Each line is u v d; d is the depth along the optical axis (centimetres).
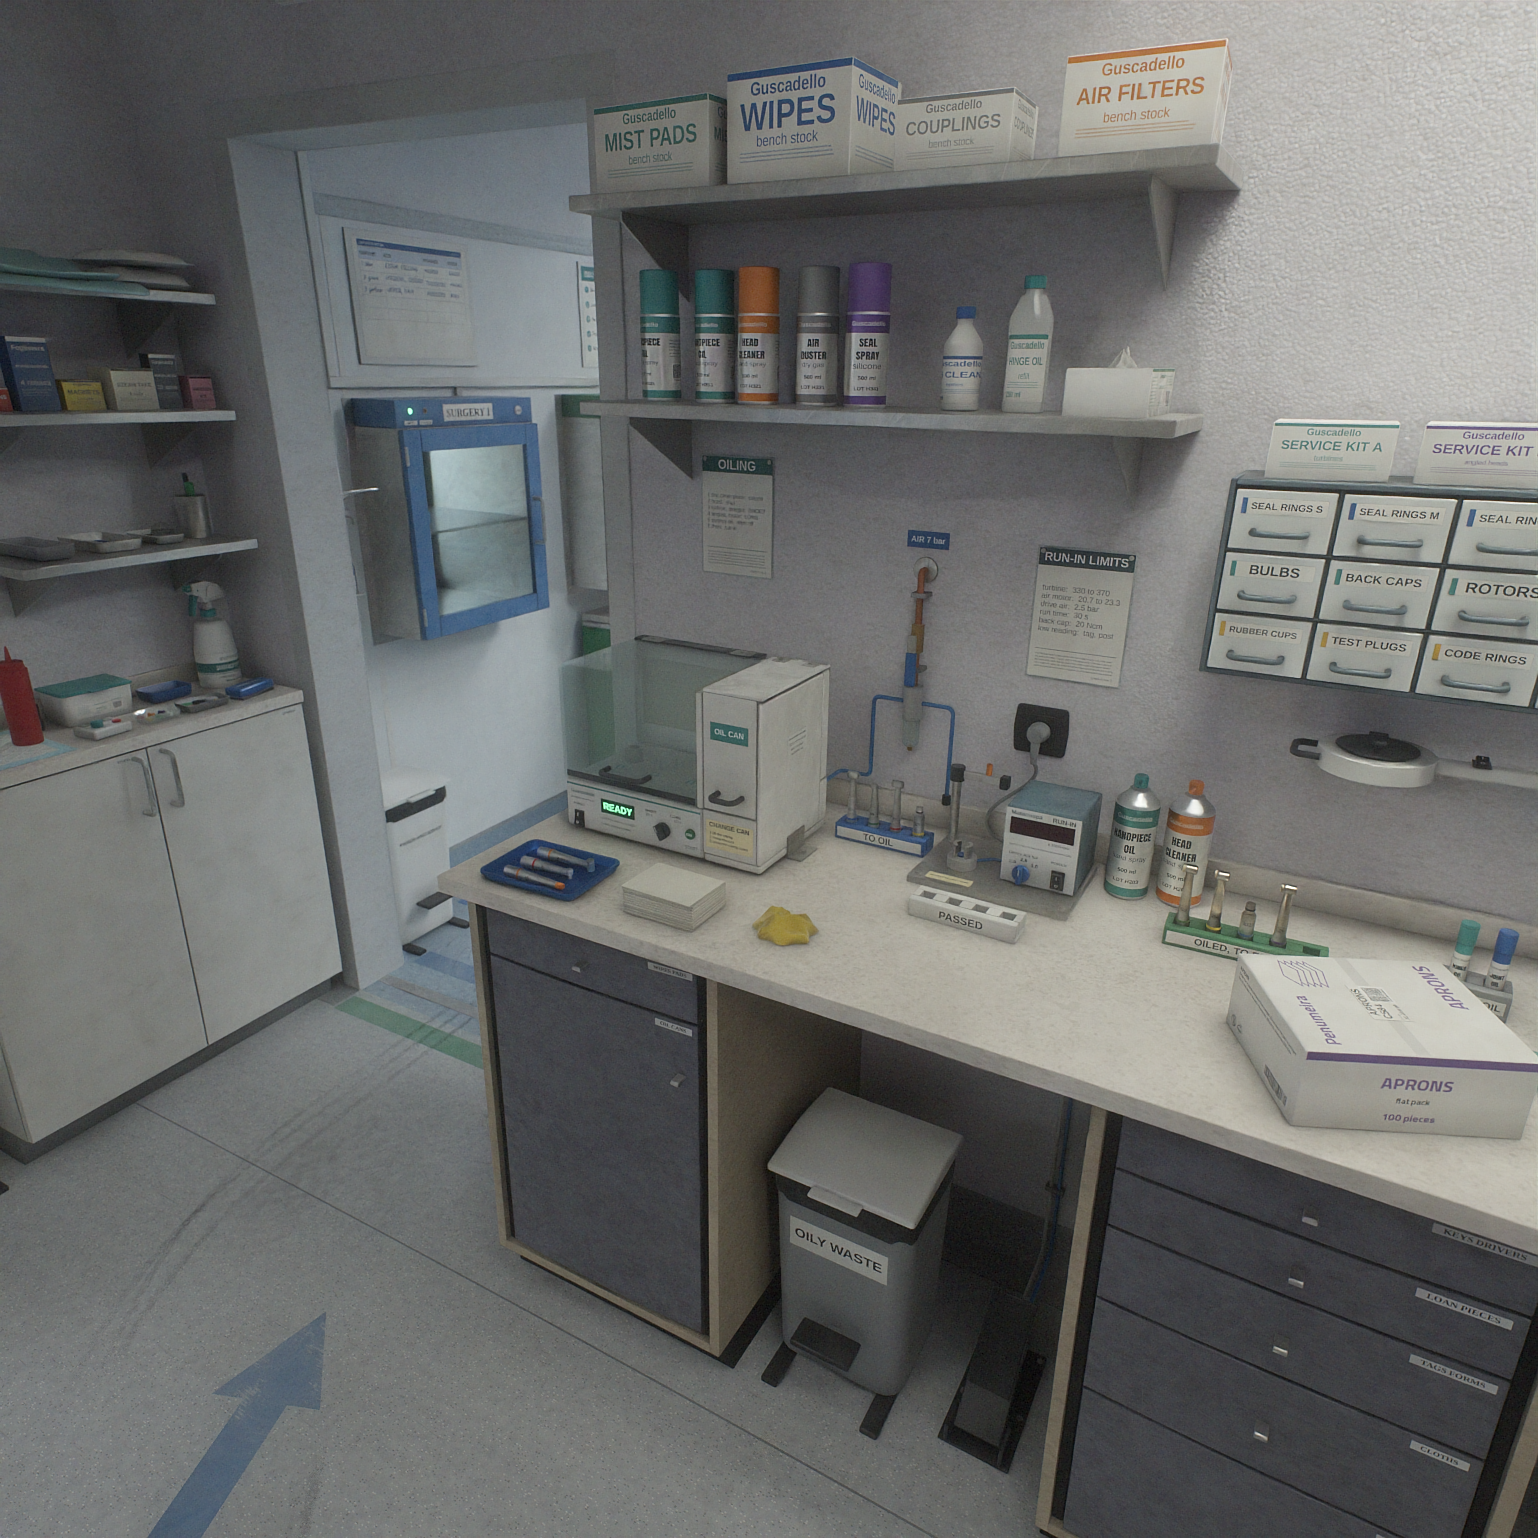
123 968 241.5
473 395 337.4
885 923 158.9
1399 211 135.3
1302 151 138.2
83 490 242.9
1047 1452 153.1
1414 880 158.0
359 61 205.2
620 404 174.1
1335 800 159.8
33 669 240.8
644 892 157.6
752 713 162.7
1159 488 158.4
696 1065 164.9
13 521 232.0
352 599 274.8
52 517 238.4
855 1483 172.0
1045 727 175.9
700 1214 175.5
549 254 355.3
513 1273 209.8
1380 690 139.0
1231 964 149.5
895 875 174.0
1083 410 142.4
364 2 200.6
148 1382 188.2
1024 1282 209.3
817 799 186.0
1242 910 164.4
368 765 289.5
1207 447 153.6
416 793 313.0
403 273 305.5
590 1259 193.2
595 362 383.9
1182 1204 130.1
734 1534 164.6
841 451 181.2
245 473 258.3
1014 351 149.2
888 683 190.3
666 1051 167.0
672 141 159.5
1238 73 139.0
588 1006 172.4
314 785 283.8
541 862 172.5
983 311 162.9
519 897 165.2
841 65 144.2
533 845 181.1
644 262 188.5
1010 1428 176.9
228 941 263.5
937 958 149.7
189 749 245.0
